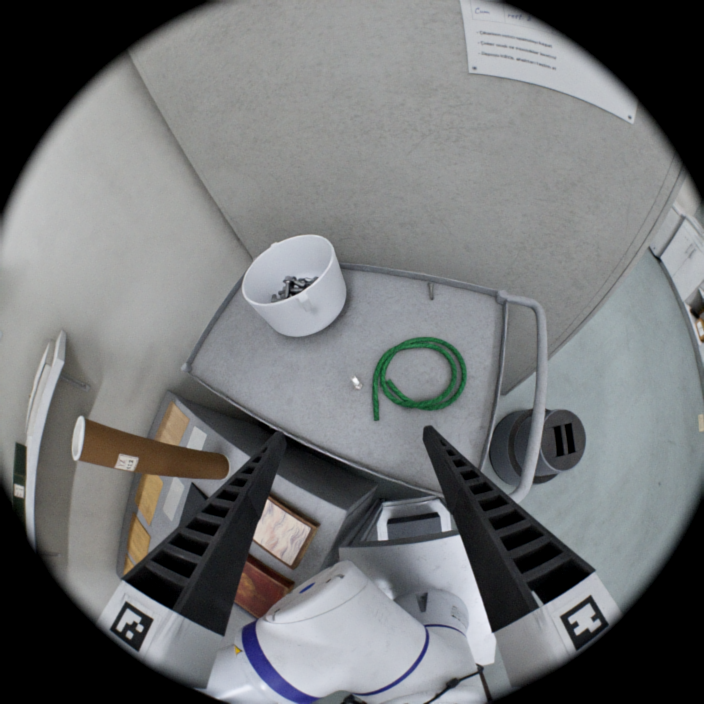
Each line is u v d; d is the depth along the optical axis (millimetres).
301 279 525
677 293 815
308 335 513
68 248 244
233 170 485
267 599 285
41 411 141
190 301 703
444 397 378
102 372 426
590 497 675
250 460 94
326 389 442
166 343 646
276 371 486
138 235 441
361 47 157
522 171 267
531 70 95
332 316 455
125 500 474
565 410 661
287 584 311
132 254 445
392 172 393
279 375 480
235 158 444
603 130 101
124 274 440
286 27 116
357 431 392
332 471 848
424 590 290
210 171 496
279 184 508
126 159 287
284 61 191
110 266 388
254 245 802
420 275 507
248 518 68
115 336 457
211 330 605
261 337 542
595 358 1026
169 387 685
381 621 145
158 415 619
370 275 561
